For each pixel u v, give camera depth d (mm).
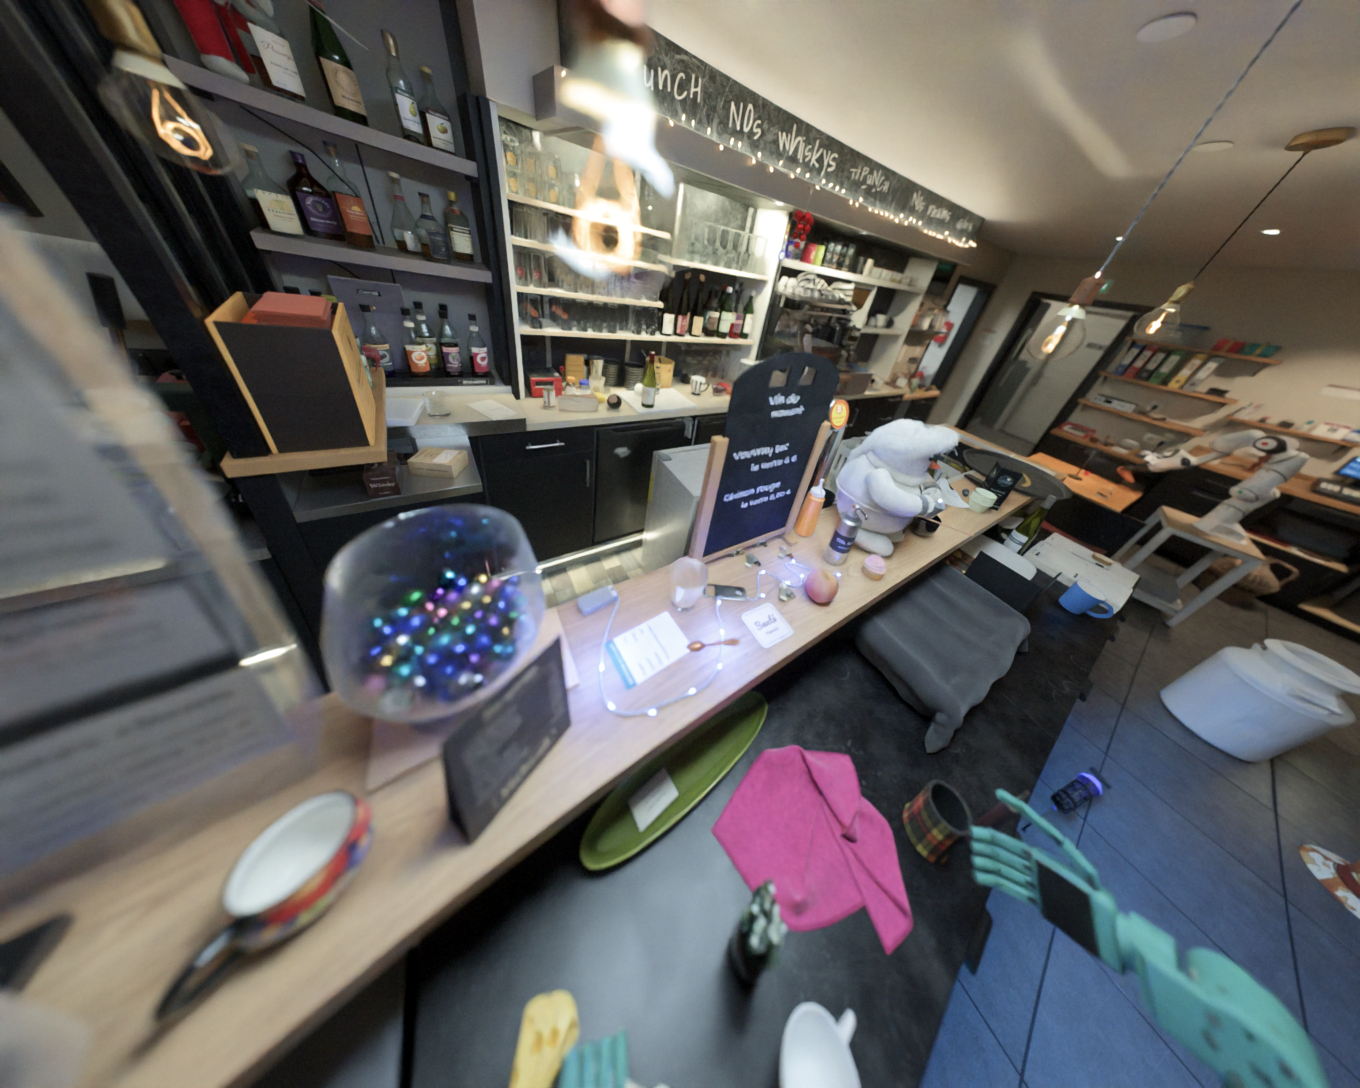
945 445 990
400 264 1496
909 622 1181
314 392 1018
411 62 1458
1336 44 1029
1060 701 1181
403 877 479
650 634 786
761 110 1736
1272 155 1565
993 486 1541
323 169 1460
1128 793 1914
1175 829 1840
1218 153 1578
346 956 437
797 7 1113
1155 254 3625
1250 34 1004
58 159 734
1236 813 1971
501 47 1346
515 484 1883
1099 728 2161
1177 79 1172
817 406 907
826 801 820
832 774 856
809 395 867
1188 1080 1309
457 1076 550
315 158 1441
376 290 1593
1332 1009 1530
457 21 1475
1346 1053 1461
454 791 495
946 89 1365
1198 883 1699
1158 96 1255
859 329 2853
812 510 1119
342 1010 575
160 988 422
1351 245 2696
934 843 779
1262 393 3733
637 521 2511
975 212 3058
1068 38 1056
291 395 1000
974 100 1405
